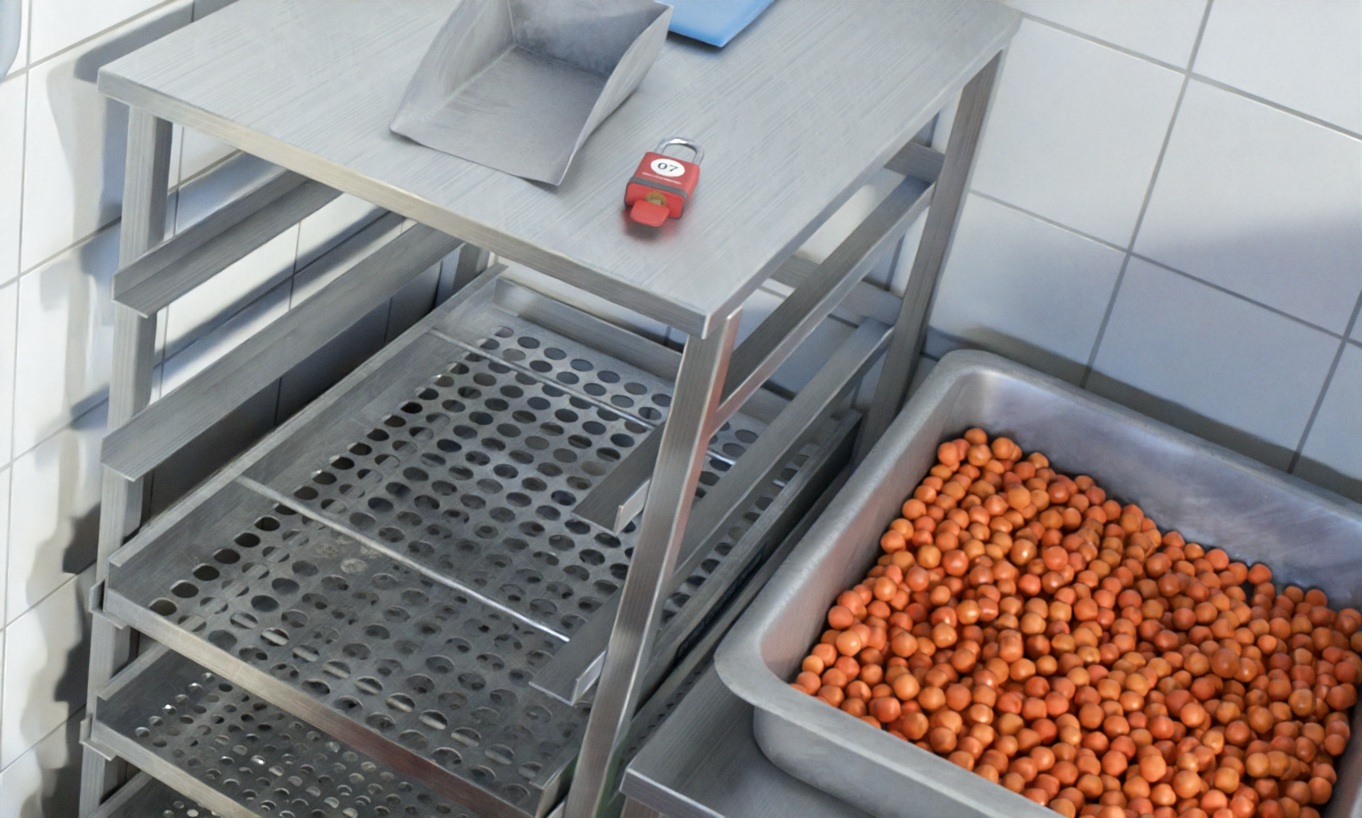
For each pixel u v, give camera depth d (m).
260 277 1.893
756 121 1.448
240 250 1.613
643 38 1.398
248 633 1.690
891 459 1.606
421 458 2.079
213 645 1.641
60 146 1.558
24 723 1.871
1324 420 1.651
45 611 1.820
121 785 2.087
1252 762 1.379
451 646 1.914
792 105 1.474
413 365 2.026
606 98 1.370
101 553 1.734
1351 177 1.558
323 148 1.374
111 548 1.723
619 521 1.330
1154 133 1.657
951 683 1.490
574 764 1.516
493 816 1.522
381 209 2.039
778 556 1.785
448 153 1.377
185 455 1.913
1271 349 1.660
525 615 1.648
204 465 1.951
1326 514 1.581
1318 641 1.522
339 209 1.966
